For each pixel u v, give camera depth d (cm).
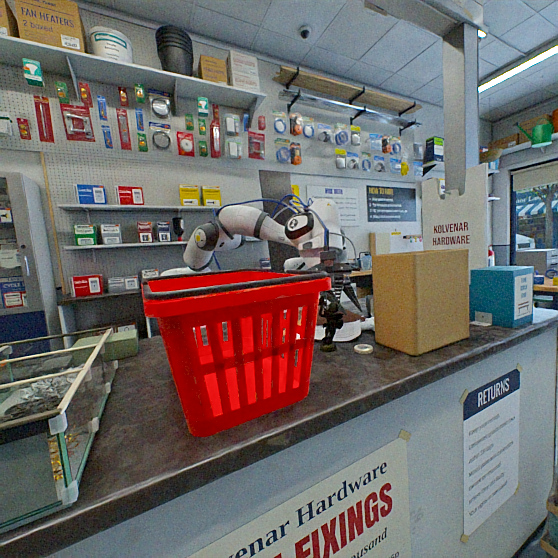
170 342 37.5
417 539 64.1
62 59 196.8
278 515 45.6
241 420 44.1
